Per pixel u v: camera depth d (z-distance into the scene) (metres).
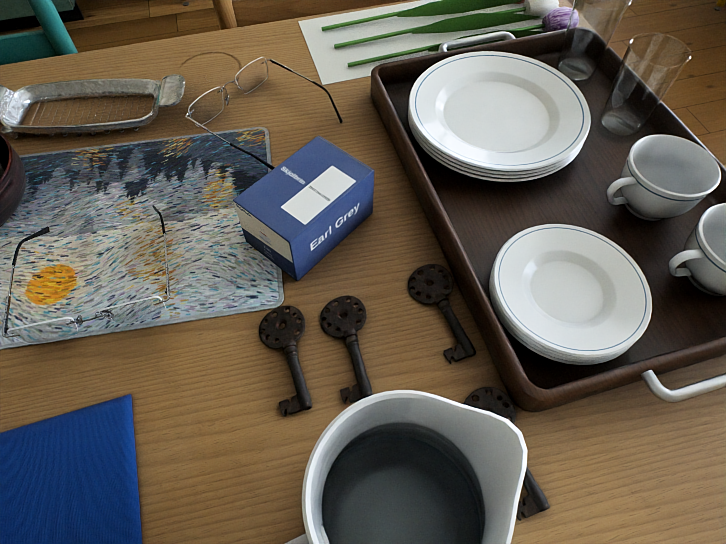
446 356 0.455
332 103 0.628
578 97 0.591
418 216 0.550
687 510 0.388
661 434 0.420
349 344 0.455
